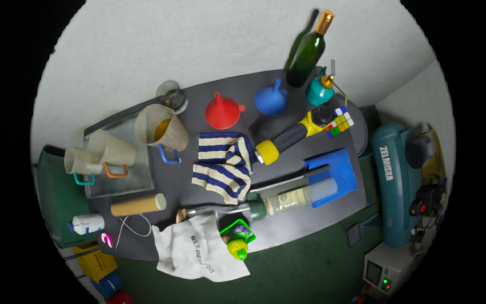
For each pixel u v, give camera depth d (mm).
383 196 915
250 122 500
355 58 510
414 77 681
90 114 430
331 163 463
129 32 229
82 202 474
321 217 440
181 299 1019
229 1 243
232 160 441
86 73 255
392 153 815
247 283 1095
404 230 644
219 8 257
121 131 487
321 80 427
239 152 475
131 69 344
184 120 499
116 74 331
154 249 410
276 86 413
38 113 171
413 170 669
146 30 248
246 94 519
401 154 740
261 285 1089
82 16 92
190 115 503
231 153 435
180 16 249
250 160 447
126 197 444
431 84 486
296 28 351
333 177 461
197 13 255
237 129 495
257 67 517
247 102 513
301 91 526
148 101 514
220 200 451
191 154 478
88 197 417
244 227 395
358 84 789
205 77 505
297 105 514
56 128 347
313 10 281
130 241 410
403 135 719
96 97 369
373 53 462
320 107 326
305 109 512
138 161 466
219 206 448
